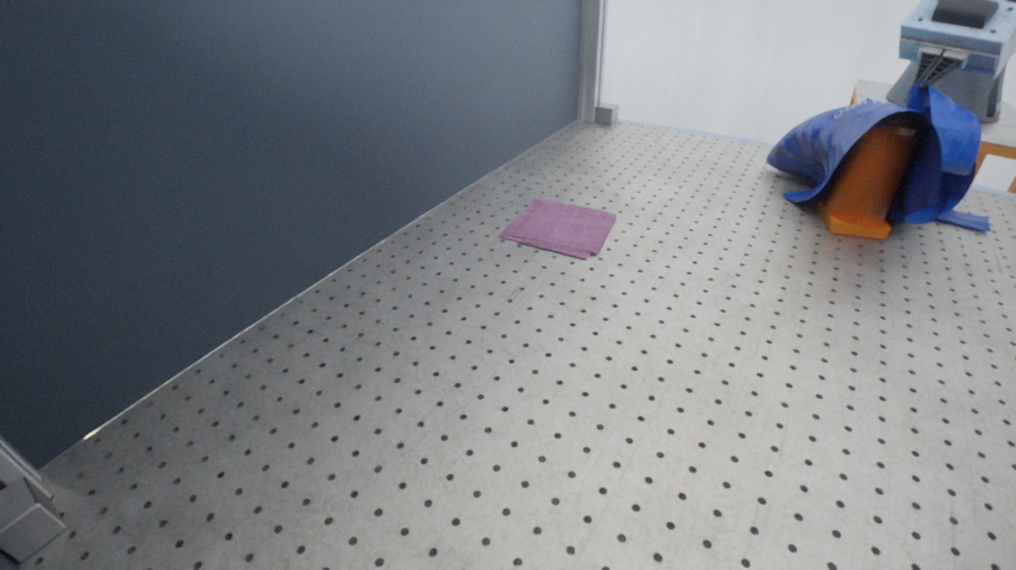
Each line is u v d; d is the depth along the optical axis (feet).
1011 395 1.232
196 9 1.176
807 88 9.124
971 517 0.968
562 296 1.706
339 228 1.840
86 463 1.182
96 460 1.191
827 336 1.478
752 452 1.157
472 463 1.173
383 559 0.986
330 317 1.667
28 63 0.920
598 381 1.375
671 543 0.988
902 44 1.922
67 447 1.212
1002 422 1.163
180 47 1.176
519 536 1.019
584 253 1.915
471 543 1.010
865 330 1.490
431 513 1.069
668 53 10.358
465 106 2.258
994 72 1.707
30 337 1.074
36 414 1.126
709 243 1.955
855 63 8.423
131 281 1.251
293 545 1.012
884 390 1.286
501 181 2.526
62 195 1.054
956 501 1.003
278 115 1.479
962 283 1.665
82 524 1.041
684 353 1.450
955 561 0.897
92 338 1.202
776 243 1.937
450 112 2.180
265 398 1.364
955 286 1.653
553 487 1.111
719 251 1.903
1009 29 1.604
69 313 1.138
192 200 1.332
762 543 0.973
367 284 1.812
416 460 1.185
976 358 1.358
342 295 1.761
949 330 1.466
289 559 0.986
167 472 1.163
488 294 1.742
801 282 1.715
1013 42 1.661
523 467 1.158
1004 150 2.827
